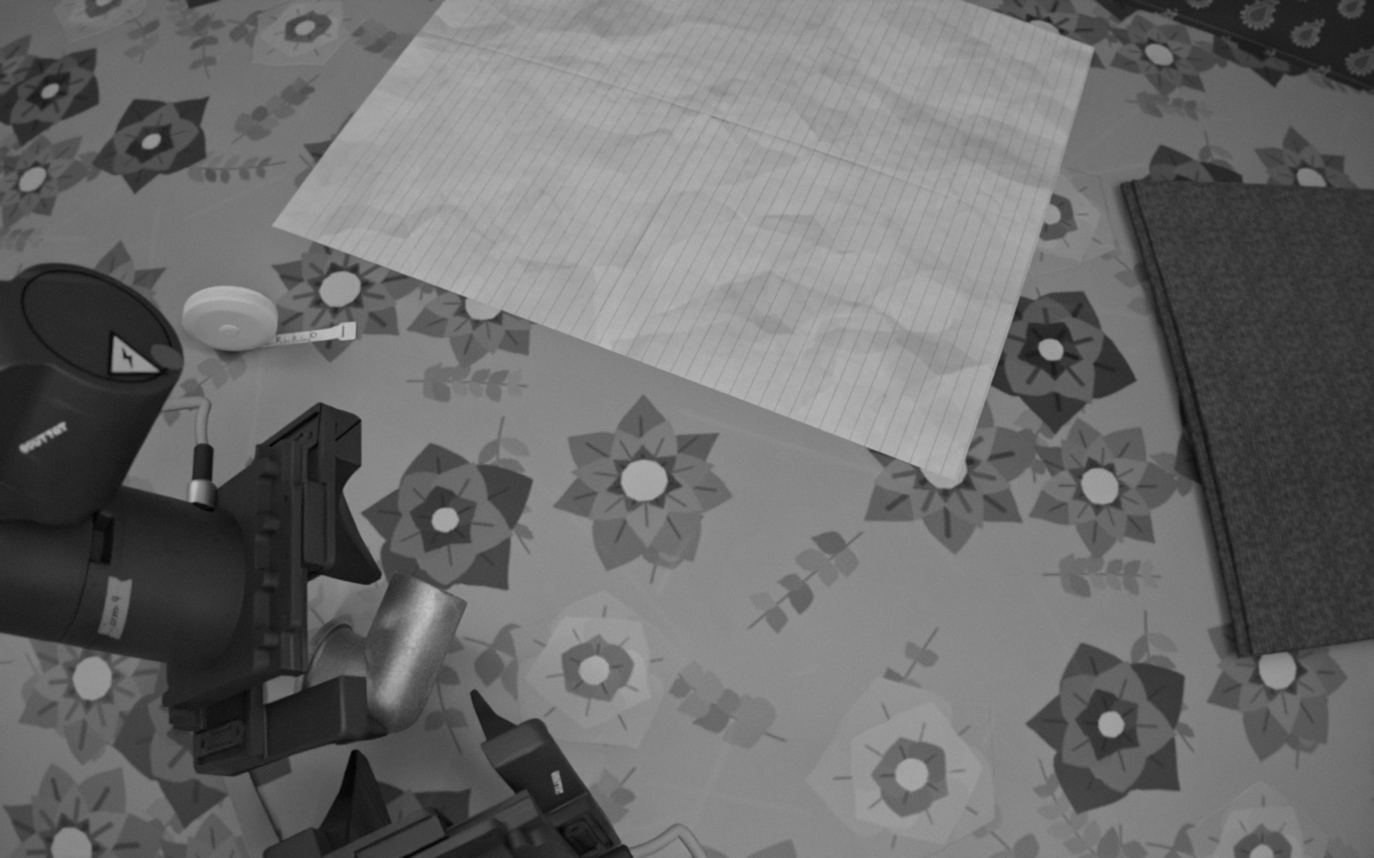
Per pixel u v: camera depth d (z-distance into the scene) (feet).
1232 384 1.989
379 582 1.874
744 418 2.013
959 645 1.832
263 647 1.152
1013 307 2.120
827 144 2.289
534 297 2.121
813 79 2.370
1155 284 2.104
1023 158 2.283
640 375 2.050
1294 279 2.106
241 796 1.694
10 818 1.664
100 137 2.321
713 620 1.852
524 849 1.125
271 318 1.986
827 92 2.353
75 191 2.253
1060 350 2.080
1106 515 1.933
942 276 2.148
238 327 1.983
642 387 2.039
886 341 2.083
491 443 1.989
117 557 1.094
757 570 1.890
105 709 1.760
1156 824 1.691
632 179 2.244
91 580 1.071
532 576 1.883
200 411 1.338
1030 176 2.262
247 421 2.005
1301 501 1.887
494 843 1.125
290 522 1.195
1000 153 2.288
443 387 2.037
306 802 1.706
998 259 2.168
